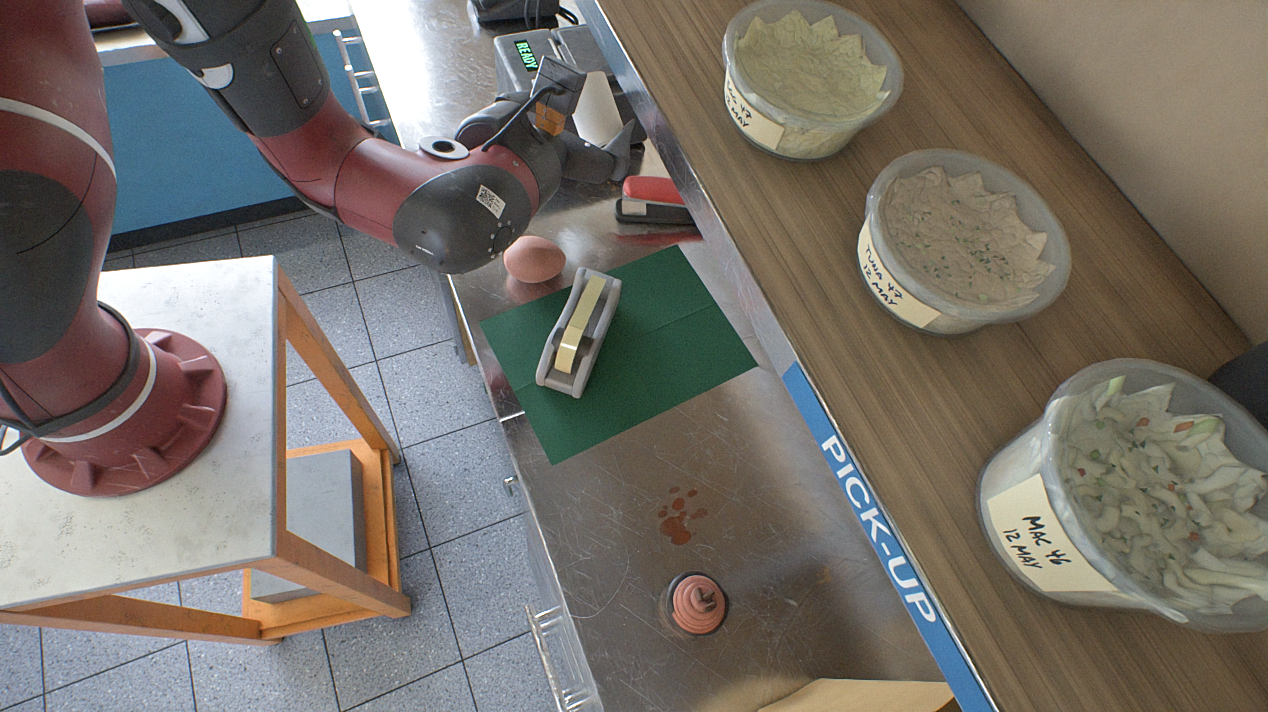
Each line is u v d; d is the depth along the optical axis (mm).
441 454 1630
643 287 851
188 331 794
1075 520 264
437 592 1489
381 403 1667
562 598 674
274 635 1289
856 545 736
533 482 720
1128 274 427
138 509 700
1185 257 438
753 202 413
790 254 398
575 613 666
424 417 1666
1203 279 432
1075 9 454
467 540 1547
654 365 803
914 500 338
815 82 433
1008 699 300
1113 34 437
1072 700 304
